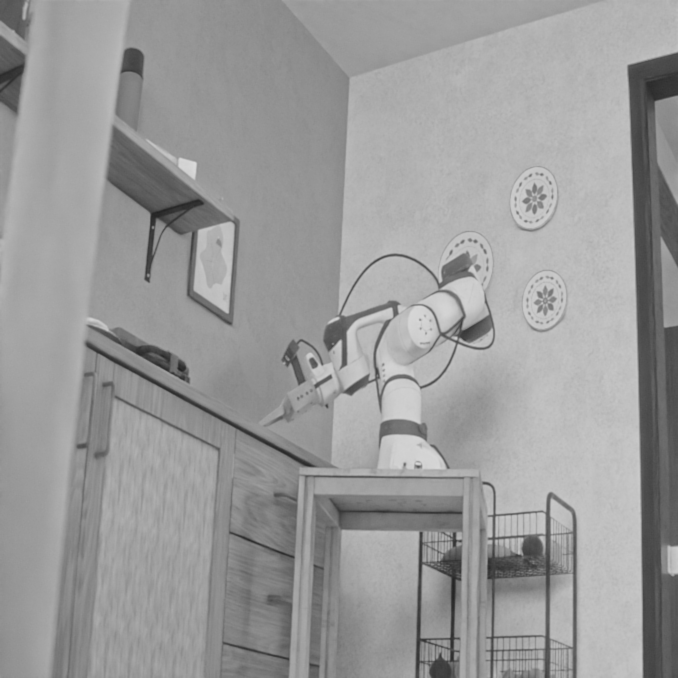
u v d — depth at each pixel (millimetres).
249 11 3850
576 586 3410
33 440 547
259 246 3778
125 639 2351
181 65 3459
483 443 3774
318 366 3181
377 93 4400
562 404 3656
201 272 3446
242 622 2736
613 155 3780
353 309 4200
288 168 3997
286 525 2961
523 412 3724
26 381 552
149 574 2446
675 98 4474
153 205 3209
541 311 3776
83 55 603
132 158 2967
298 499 2691
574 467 3579
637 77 3788
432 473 2653
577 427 3607
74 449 2257
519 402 3741
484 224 3987
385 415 2873
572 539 3521
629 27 3869
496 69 4126
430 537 3792
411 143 4249
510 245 3909
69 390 569
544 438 3660
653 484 3409
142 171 3029
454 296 3001
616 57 3867
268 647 2828
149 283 3223
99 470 2320
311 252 4092
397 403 2860
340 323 3107
